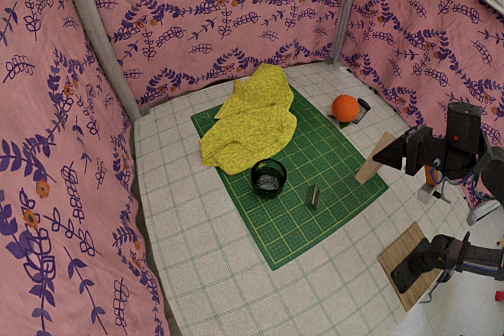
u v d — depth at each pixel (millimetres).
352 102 593
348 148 632
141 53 580
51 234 162
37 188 157
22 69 129
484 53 256
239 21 632
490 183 162
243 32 676
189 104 759
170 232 490
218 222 508
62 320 110
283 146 622
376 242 466
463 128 180
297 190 552
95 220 285
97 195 344
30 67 155
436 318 864
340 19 742
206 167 597
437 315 876
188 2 496
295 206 527
